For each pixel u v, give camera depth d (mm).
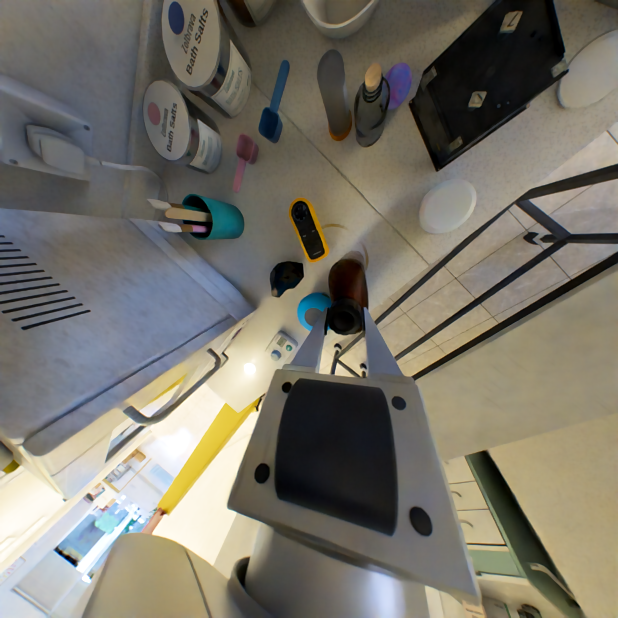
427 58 212
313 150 281
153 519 1047
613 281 298
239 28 252
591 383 364
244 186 336
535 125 207
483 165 232
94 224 292
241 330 491
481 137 219
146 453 4492
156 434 3676
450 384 459
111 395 184
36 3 184
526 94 171
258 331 473
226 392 639
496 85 174
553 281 889
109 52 236
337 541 54
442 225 257
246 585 57
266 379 541
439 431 528
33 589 3978
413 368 1311
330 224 316
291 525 58
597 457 656
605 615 484
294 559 52
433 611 934
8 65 195
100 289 238
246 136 284
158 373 221
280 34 242
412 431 71
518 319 375
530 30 158
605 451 653
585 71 182
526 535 801
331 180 290
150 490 5561
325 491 54
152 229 369
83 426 161
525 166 222
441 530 52
